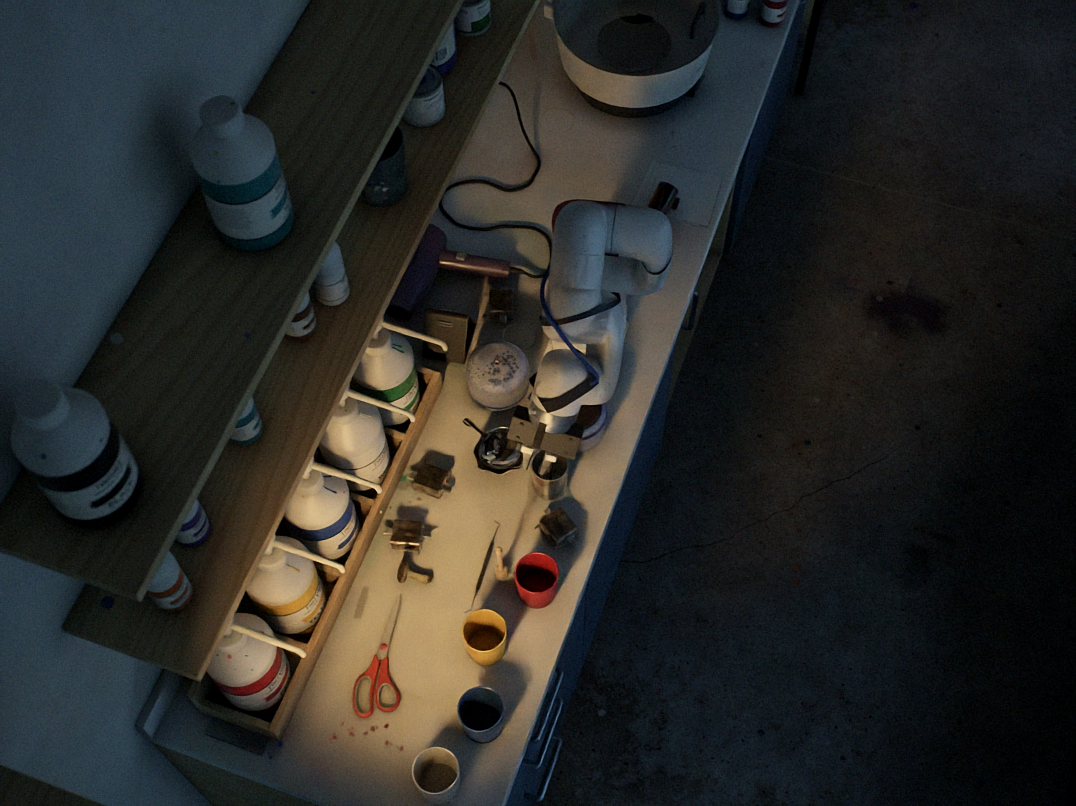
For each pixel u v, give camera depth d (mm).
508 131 2710
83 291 1544
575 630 2605
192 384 1583
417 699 2128
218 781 2232
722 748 2986
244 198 1582
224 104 1522
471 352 2449
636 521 3264
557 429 2017
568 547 2255
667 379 2899
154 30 1525
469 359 2356
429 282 2465
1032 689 3044
